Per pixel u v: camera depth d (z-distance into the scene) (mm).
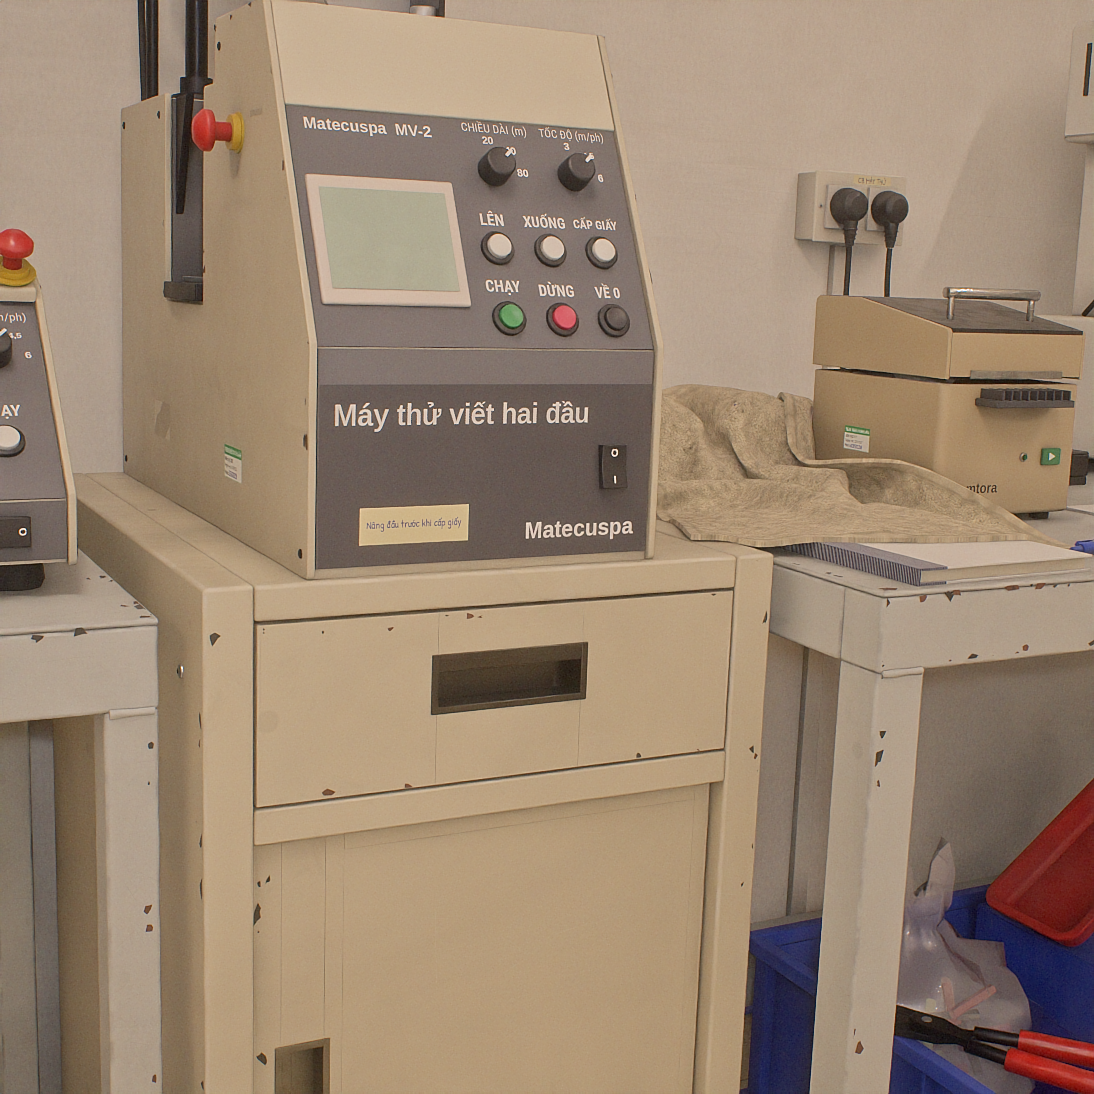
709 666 1042
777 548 1129
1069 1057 1320
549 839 1023
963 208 1761
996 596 1027
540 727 990
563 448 969
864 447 1328
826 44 1640
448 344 923
